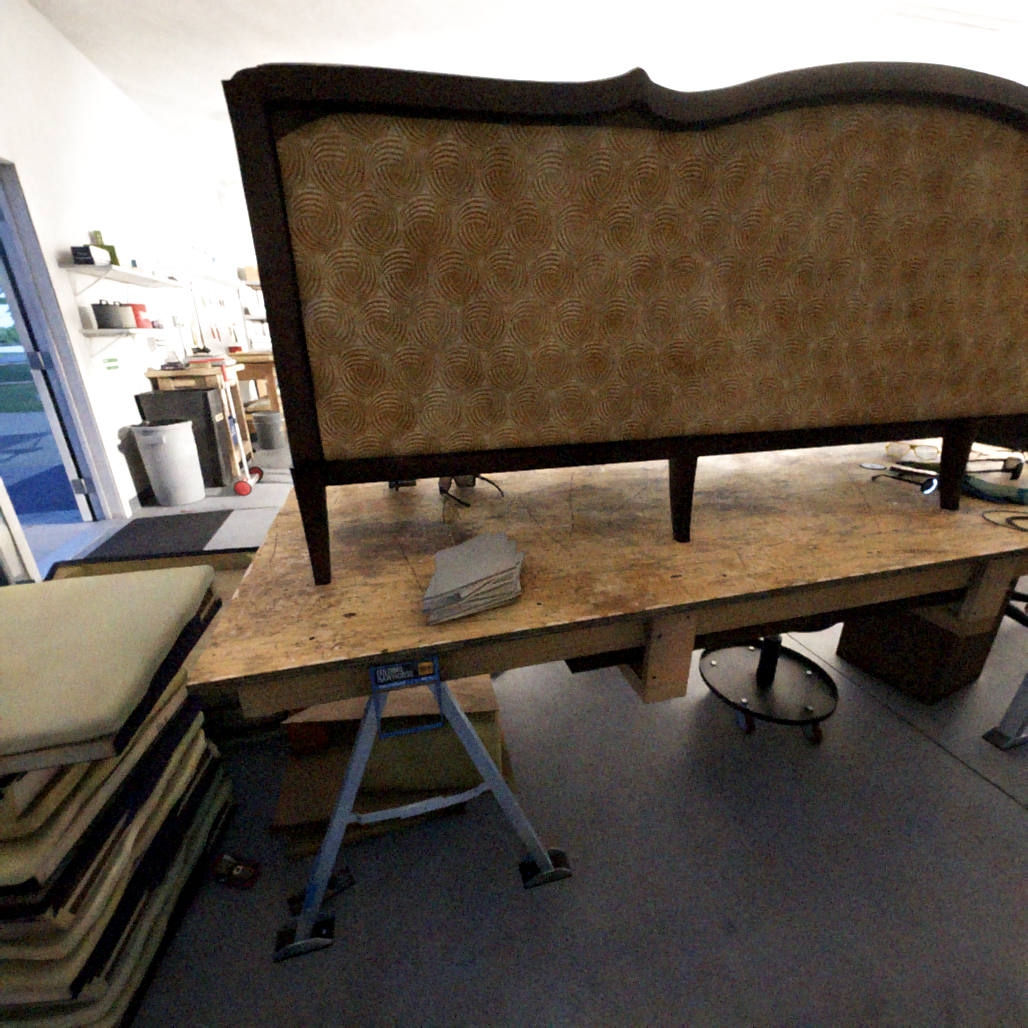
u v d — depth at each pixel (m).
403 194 0.736
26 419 7.492
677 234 0.844
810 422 1.033
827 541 1.026
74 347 2.928
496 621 0.764
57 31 3.126
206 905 1.053
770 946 0.967
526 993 0.905
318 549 0.871
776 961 0.944
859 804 1.250
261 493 3.788
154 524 3.182
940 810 1.231
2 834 0.736
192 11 2.968
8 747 0.717
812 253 0.899
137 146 4.100
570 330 0.861
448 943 0.981
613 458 0.960
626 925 1.005
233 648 0.709
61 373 2.931
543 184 0.774
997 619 1.579
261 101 0.649
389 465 0.866
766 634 1.030
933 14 3.060
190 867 1.054
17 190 2.621
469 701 1.310
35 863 0.736
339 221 0.730
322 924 1.010
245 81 0.634
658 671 0.882
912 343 1.018
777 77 0.765
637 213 0.819
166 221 4.537
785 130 0.816
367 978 0.930
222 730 1.427
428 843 1.173
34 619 0.949
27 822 0.741
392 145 0.712
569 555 0.983
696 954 0.957
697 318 0.900
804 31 3.277
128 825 0.897
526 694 1.648
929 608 1.138
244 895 1.071
